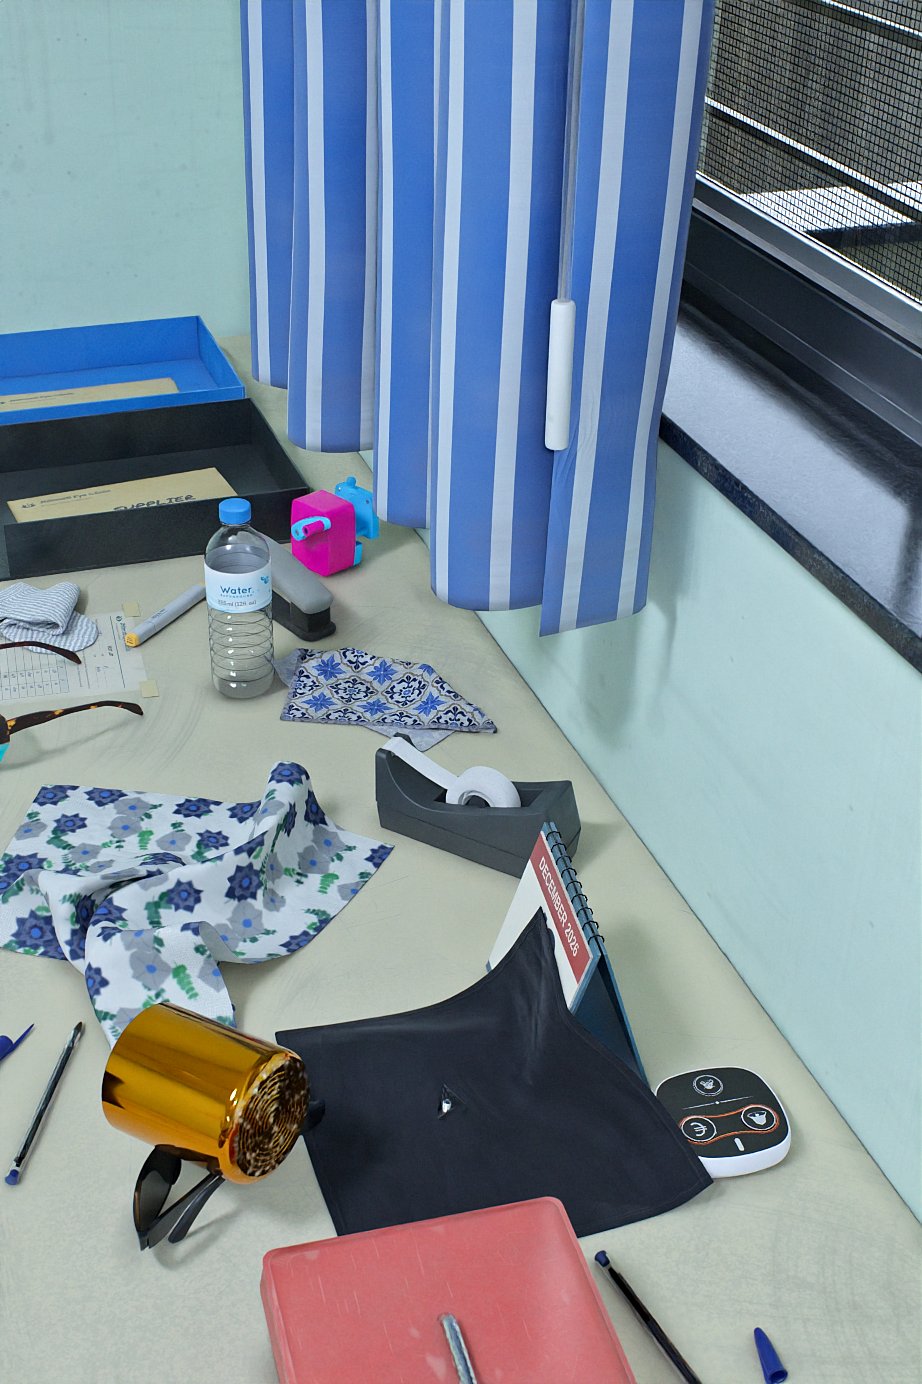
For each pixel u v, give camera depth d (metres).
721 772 1.217
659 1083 1.137
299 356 1.415
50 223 2.194
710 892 1.266
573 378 1.093
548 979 1.117
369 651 1.612
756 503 1.059
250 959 1.217
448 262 1.113
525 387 1.138
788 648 1.095
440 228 1.111
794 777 1.114
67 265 2.228
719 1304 0.986
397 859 1.340
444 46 1.057
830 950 1.103
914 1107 1.032
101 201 2.202
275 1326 0.881
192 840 1.348
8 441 1.909
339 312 1.383
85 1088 1.123
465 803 1.342
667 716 1.291
